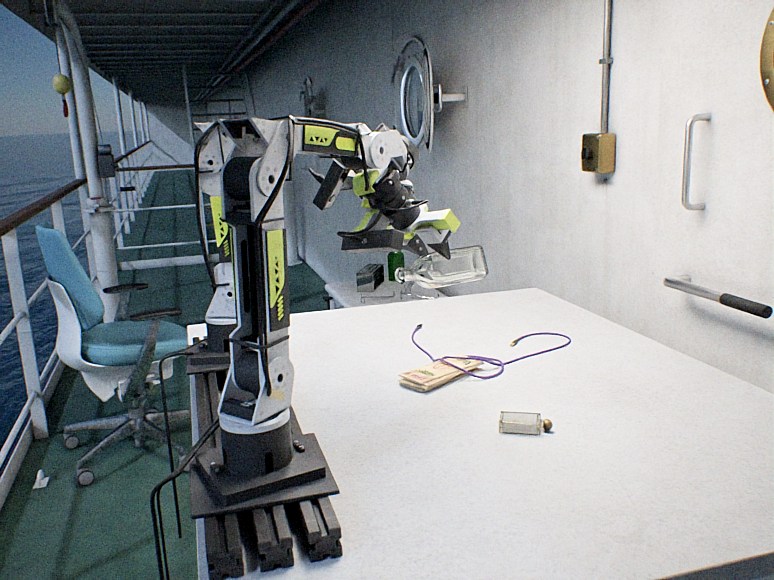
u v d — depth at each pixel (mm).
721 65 1541
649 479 1012
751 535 871
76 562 2428
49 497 2867
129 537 2564
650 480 1009
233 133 911
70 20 4001
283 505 906
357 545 882
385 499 987
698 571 811
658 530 889
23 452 3220
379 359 1563
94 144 4515
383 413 1275
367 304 3258
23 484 2982
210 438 1123
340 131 1008
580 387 1359
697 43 1604
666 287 1795
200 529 931
